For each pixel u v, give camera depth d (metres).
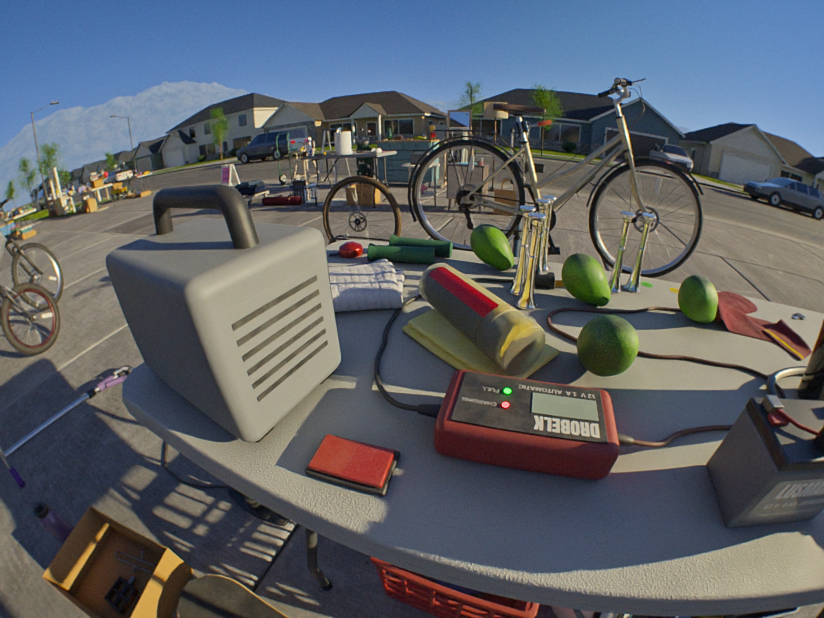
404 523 0.217
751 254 3.235
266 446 0.274
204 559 0.701
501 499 0.232
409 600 0.643
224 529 0.800
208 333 0.206
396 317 0.477
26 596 0.369
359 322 0.465
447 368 0.377
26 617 0.316
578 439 0.230
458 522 0.217
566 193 1.729
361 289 0.489
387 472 0.248
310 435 0.289
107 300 2.159
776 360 0.346
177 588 0.582
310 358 0.310
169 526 0.766
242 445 0.272
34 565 0.467
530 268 0.472
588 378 0.353
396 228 2.446
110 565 0.586
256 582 0.682
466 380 0.295
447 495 0.238
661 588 0.150
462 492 0.240
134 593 0.534
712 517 0.185
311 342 0.308
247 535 0.797
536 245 0.456
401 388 0.348
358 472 0.245
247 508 0.866
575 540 0.195
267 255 0.245
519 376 0.339
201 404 0.271
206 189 0.240
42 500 0.677
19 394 1.105
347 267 0.606
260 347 0.250
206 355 0.214
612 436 0.231
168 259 0.234
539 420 0.250
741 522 0.165
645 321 0.458
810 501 0.139
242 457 0.260
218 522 0.817
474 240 0.609
